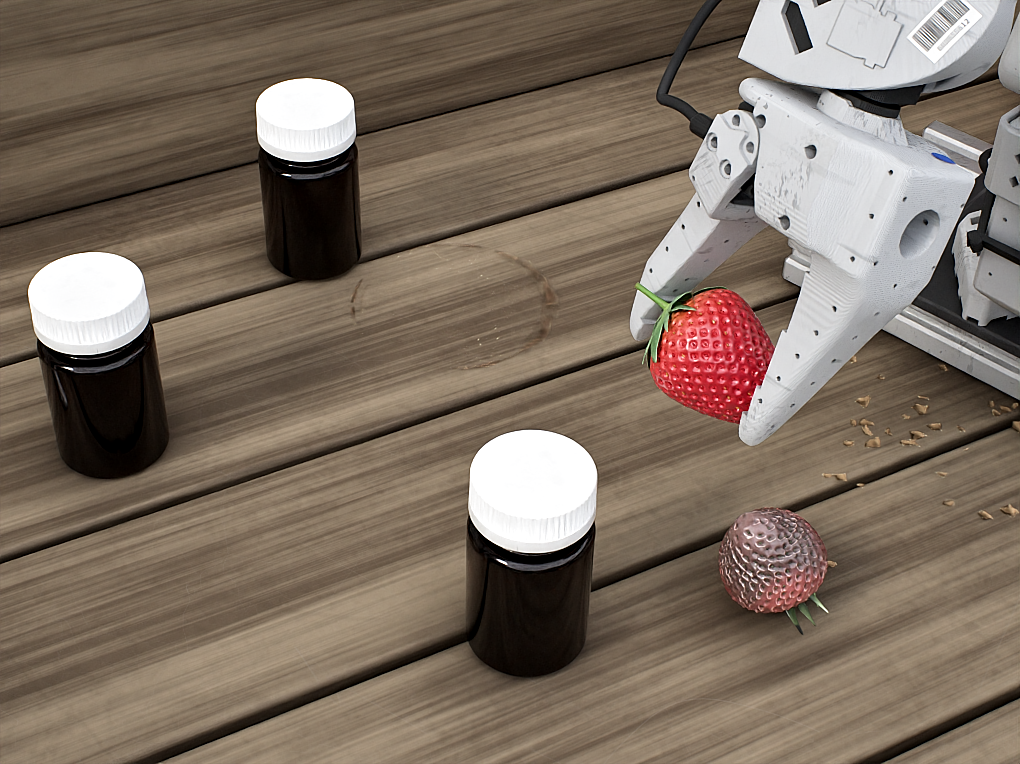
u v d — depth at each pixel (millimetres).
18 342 697
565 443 542
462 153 816
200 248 751
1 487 632
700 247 496
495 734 551
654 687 568
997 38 432
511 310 724
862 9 437
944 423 675
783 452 659
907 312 708
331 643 578
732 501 637
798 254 736
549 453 538
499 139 827
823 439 665
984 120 854
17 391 674
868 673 575
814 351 460
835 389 689
